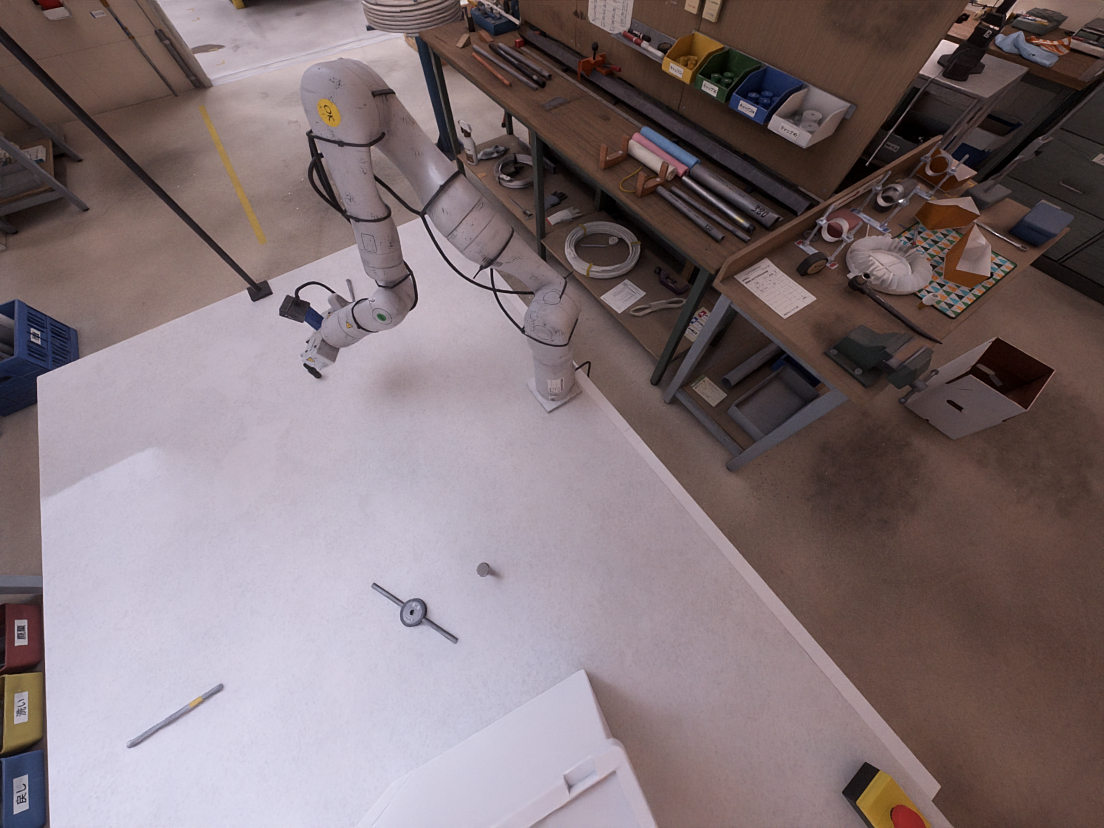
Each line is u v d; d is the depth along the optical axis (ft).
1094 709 4.332
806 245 4.035
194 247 8.199
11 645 3.975
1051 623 4.738
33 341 6.198
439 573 2.493
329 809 1.962
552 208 7.660
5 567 5.148
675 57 4.583
